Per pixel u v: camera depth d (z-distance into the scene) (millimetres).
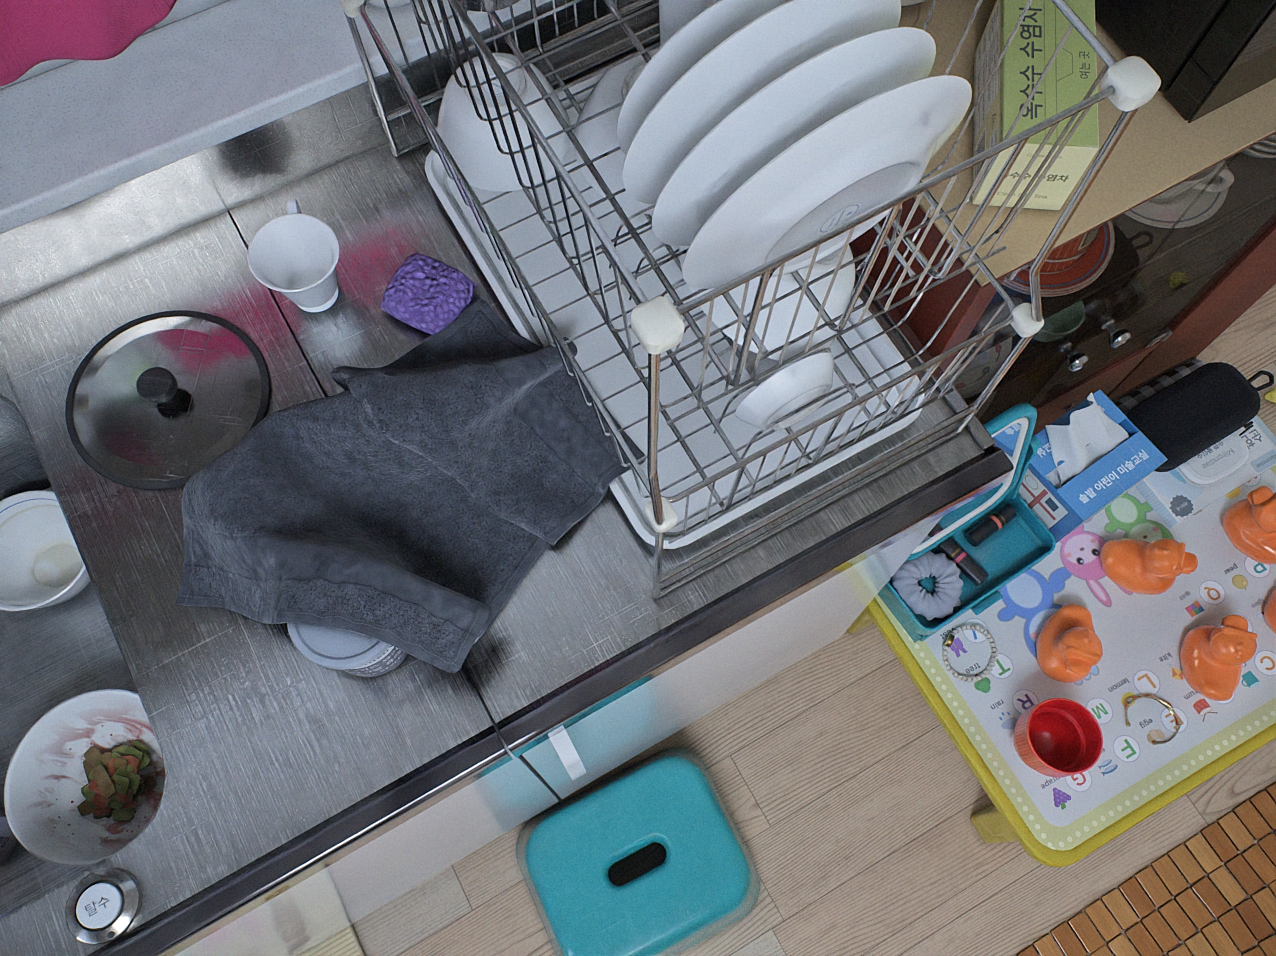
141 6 810
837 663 1675
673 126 559
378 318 929
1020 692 1389
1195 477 1449
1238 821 1595
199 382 901
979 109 860
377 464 845
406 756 804
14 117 868
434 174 958
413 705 817
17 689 1010
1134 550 1409
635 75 854
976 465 878
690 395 636
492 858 1577
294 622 745
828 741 1635
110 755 964
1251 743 1368
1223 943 1540
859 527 860
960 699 1386
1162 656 1406
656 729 1325
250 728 812
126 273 942
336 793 796
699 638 829
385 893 1300
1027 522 1423
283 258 911
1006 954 1538
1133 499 1479
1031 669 1399
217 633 836
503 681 823
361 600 748
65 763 971
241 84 881
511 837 1587
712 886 1397
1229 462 1456
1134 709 1383
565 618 840
